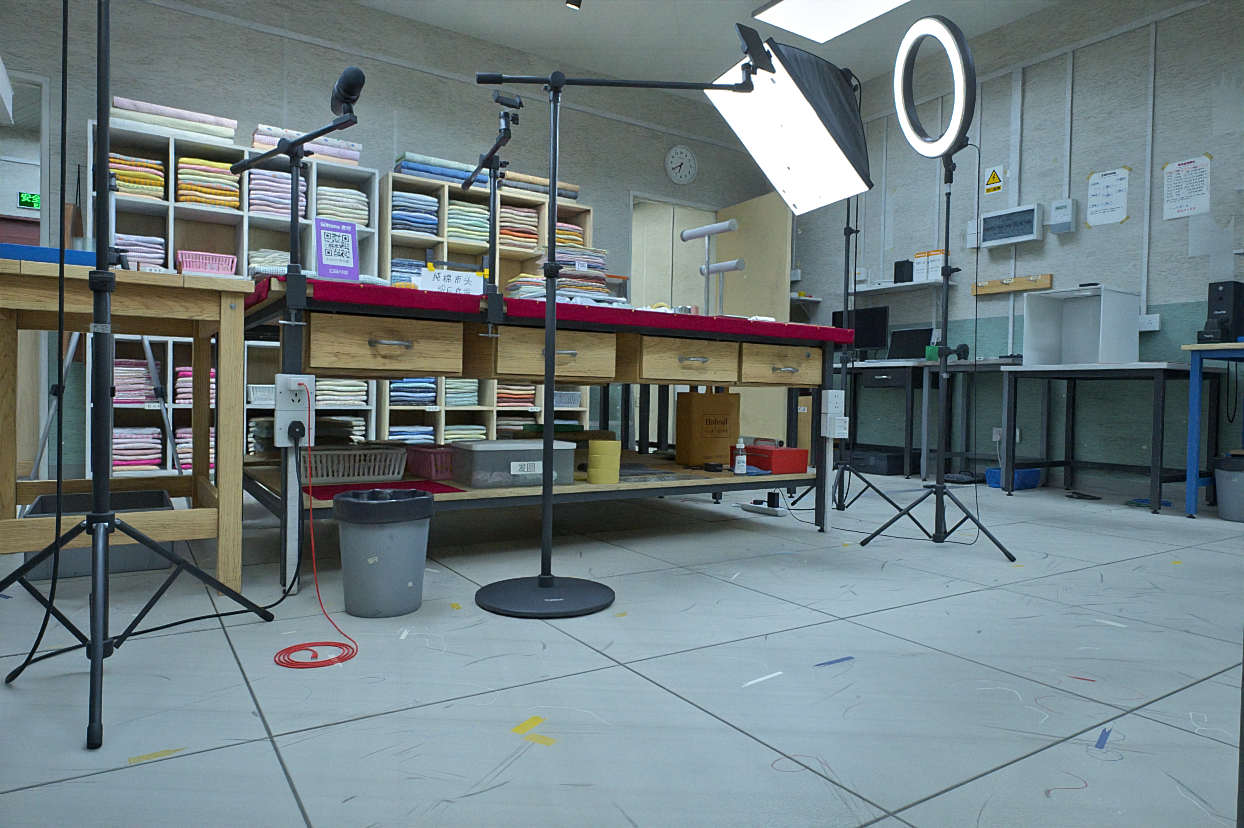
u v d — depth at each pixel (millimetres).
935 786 1011
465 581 2058
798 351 2840
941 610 1865
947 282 2648
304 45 4648
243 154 4215
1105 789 1014
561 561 2324
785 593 1991
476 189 4897
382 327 2012
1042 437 4632
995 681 1399
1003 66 4917
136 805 929
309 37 4644
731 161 6494
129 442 3968
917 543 2733
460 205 4905
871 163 5777
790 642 1598
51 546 1346
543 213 5193
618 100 5869
